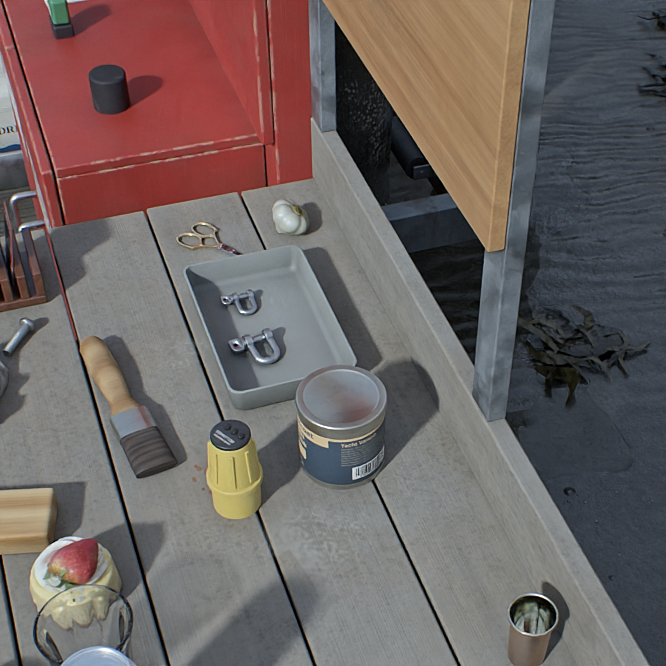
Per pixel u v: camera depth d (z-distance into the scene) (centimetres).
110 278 145.1
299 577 116.3
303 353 137.2
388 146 317.0
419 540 120.0
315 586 115.7
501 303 108.3
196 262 147.9
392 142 332.9
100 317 140.3
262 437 128.6
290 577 116.3
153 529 119.5
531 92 93.7
